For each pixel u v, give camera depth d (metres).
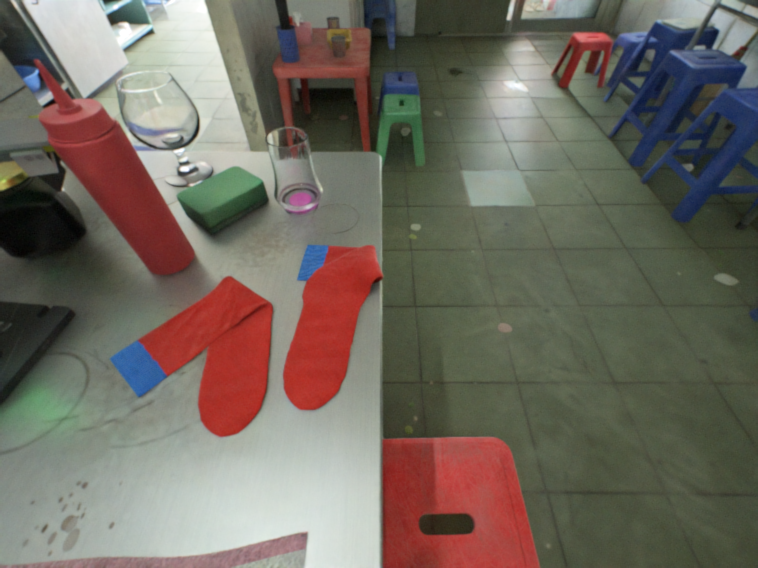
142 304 0.383
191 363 0.337
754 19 1.524
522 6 3.173
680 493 0.926
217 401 0.311
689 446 0.997
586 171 1.874
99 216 0.477
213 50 3.074
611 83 2.535
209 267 0.417
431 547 0.491
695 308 1.300
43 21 2.038
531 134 2.131
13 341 0.343
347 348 0.343
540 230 1.578
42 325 0.354
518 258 1.467
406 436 1.012
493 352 1.185
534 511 0.897
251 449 0.288
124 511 0.261
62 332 0.360
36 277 0.408
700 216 1.633
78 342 0.353
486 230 1.580
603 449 0.991
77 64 2.249
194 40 3.243
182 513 0.260
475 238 1.546
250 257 0.428
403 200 1.722
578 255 1.476
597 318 1.273
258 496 0.267
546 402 1.076
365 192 0.512
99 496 0.268
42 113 0.289
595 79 2.647
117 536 0.252
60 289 0.396
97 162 0.303
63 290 0.395
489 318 1.273
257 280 0.404
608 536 0.865
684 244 1.515
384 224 1.608
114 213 0.340
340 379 0.324
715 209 1.664
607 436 1.013
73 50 2.224
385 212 1.663
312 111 2.338
